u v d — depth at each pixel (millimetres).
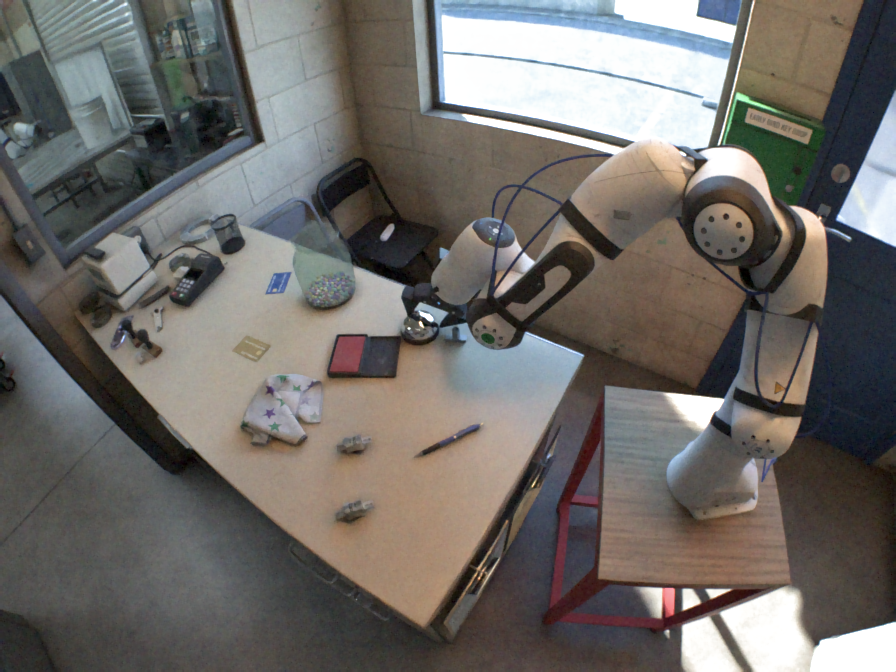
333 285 1066
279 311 1034
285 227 1744
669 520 778
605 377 2009
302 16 1399
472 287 777
